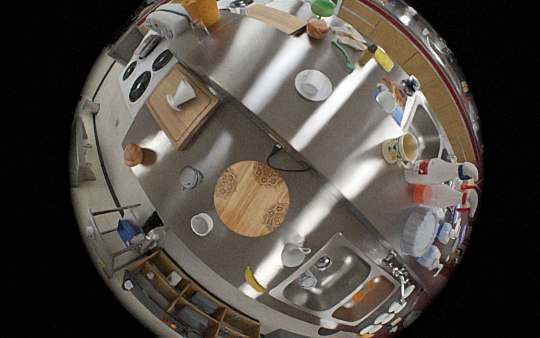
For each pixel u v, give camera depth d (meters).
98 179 1.185
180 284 1.276
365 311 0.539
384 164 0.412
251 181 0.546
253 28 0.441
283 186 0.545
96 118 1.529
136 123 0.570
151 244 0.941
